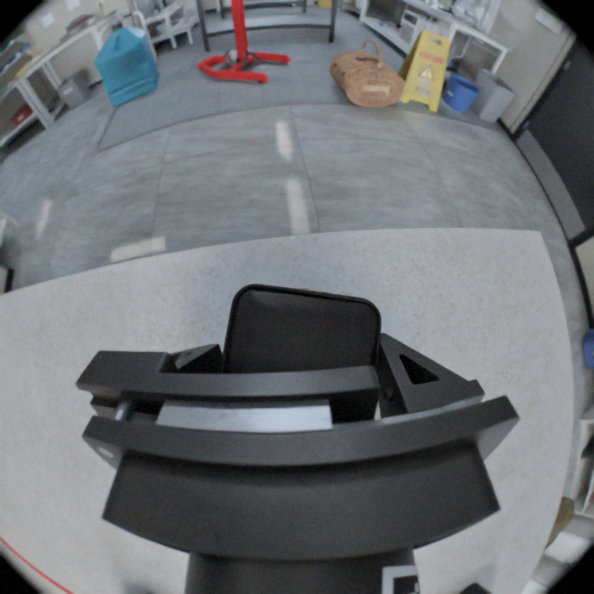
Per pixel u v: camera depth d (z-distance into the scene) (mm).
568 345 158
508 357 157
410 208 1119
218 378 60
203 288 169
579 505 472
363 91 1214
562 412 140
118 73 1129
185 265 173
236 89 1389
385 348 102
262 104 1326
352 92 1223
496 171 1251
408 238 181
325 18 2083
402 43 1545
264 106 1315
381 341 107
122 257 1035
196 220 1083
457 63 1303
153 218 1089
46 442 130
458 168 1222
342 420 60
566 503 415
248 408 55
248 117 1285
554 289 174
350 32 1879
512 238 187
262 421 52
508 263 179
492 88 1112
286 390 56
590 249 903
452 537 116
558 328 163
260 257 175
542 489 118
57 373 148
